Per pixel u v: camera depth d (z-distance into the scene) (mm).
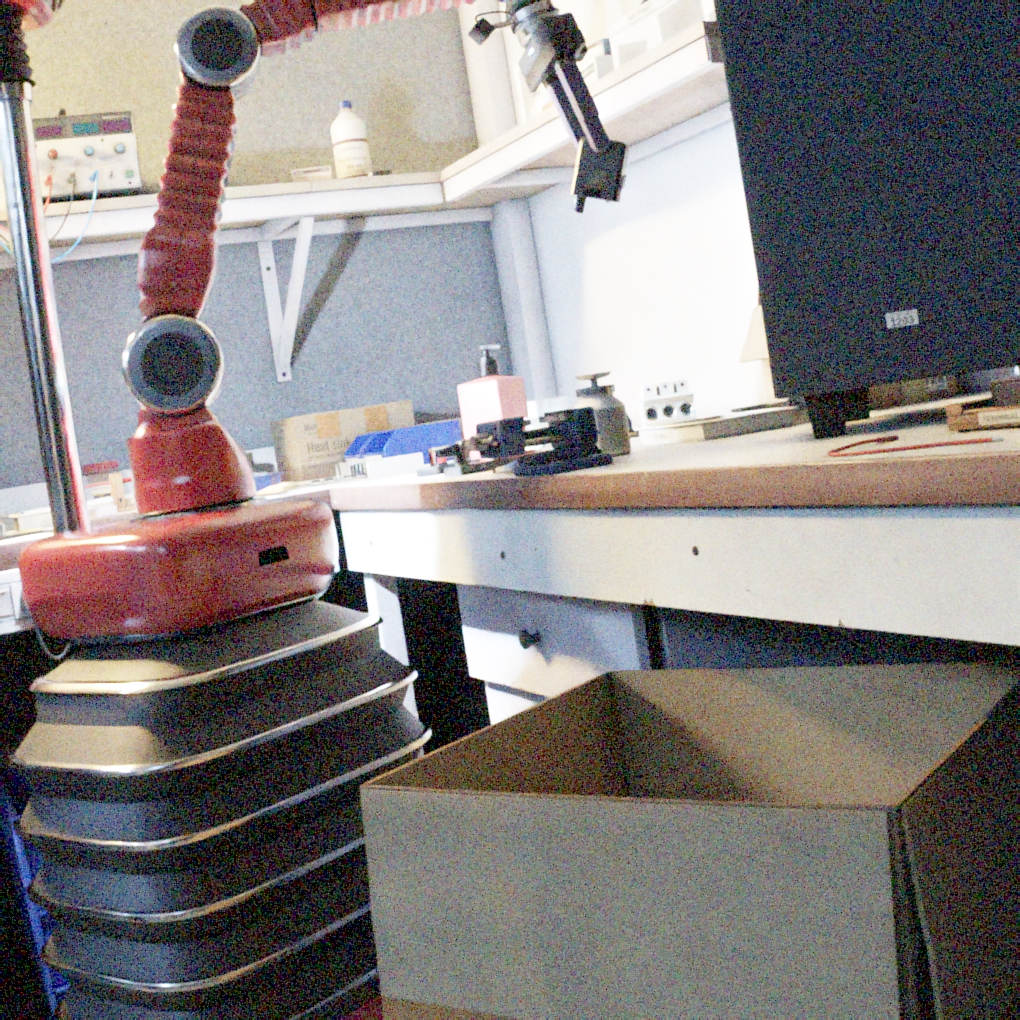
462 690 3087
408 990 1086
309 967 1571
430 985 1073
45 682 1594
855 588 1031
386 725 1731
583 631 1686
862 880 858
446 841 1058
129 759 1458
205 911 1449
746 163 1327
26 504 2769
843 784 1297
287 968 1534
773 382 1341
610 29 2265
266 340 3004
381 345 3121
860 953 859
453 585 3187
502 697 2001
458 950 1054
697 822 927
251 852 1519
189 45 1646
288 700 1590
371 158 3117
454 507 1684
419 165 3168
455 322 3201
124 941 1501
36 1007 2304
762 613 1148
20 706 2759
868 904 855
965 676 1214
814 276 1316
